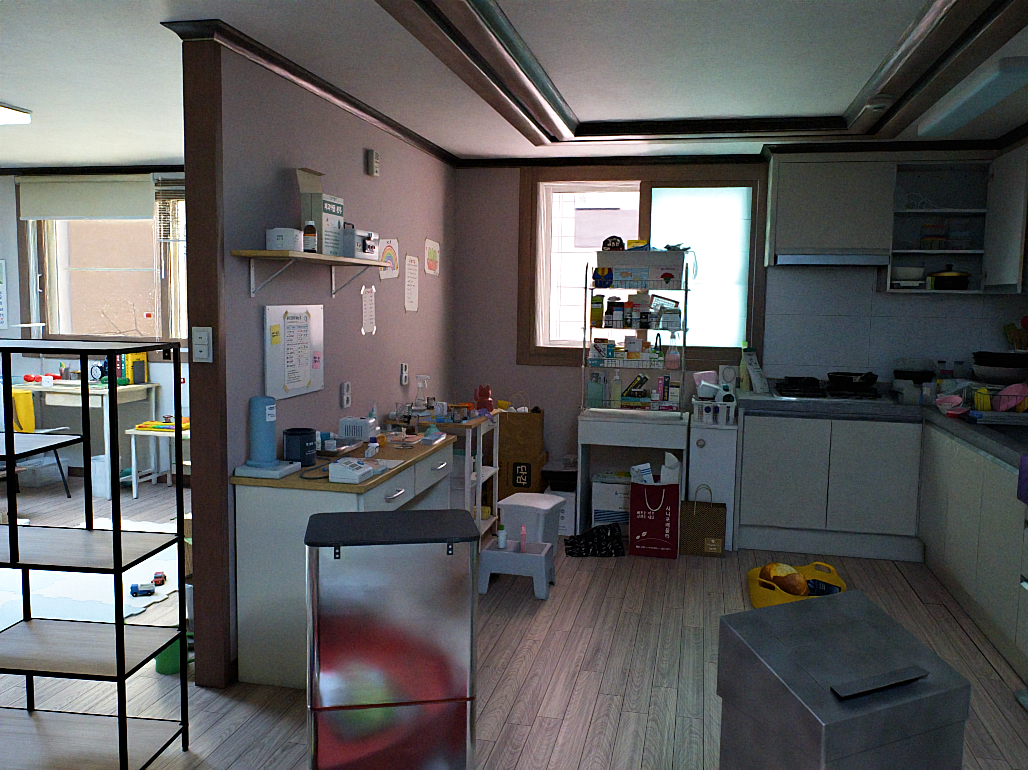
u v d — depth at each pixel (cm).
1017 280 403.8
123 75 340.2
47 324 625.7
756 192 503.8
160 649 237.9
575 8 267.1
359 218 395.5
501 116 405.6
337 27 274.3
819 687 159.5
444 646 201.9
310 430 319.2
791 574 363.3
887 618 184.0
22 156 553.5
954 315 485.2
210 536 290.3
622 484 482.0
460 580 201.0
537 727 272.5
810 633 174.6
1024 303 476.8
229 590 295.3
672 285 471.4
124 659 220.1
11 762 231.8
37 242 620.1
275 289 320.6
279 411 327.3
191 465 289.4
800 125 421.5
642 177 514.9
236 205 291.8
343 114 373.9
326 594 195.7
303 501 289.0
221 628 292.6
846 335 498.9
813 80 348.9
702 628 357.0
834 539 461.0
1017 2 237.1
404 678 200.9
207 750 255.4
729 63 326.1
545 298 554.1
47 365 621.6
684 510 457.4
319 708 198.4
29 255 616.5
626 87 365.9
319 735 198.7
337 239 338.6
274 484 289.7
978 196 474.9
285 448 309.0
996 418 376.6
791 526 460.0
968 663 326.6
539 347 538.6
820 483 454.7
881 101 344.2
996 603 326.2
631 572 428.5
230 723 271.6
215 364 283.9
